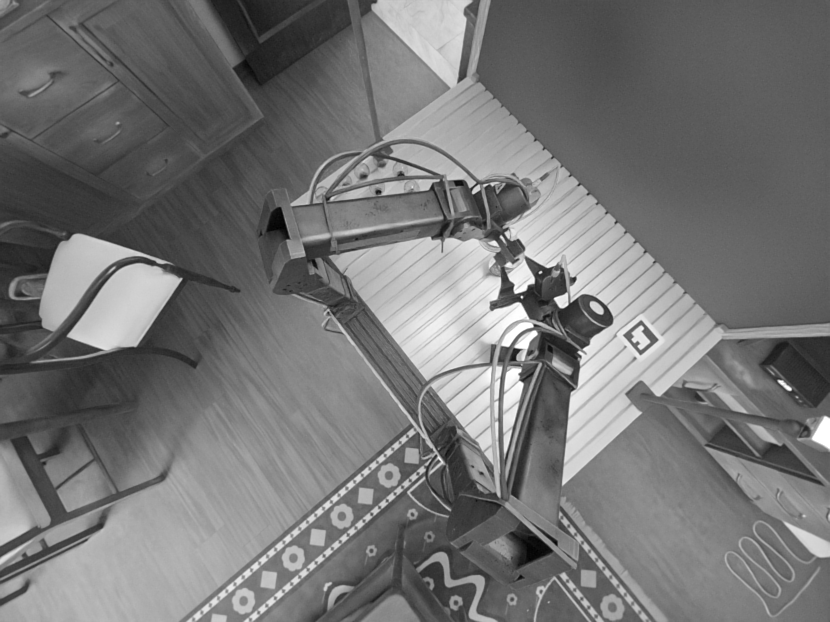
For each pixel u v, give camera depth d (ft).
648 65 1.703
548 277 1.385
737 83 1.456
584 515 4.494
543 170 2.688
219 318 5.081
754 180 1.647
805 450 3.017
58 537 4.563
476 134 2.758
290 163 5.531
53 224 4.543
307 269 1.052
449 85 5.744
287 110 5.716
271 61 5.555
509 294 1.702
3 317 5.151
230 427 4.789
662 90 1.726
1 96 3.199
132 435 4.794
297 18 5.260
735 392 3.238
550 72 2.213
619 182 2.341
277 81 5.827
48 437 4.809
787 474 3.399
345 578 4.386
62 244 3.696
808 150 1.404
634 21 1.624
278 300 5.114
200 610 4.360
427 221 1.152
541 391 1.194
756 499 4.076
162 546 4.521
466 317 2.485
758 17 1.271
